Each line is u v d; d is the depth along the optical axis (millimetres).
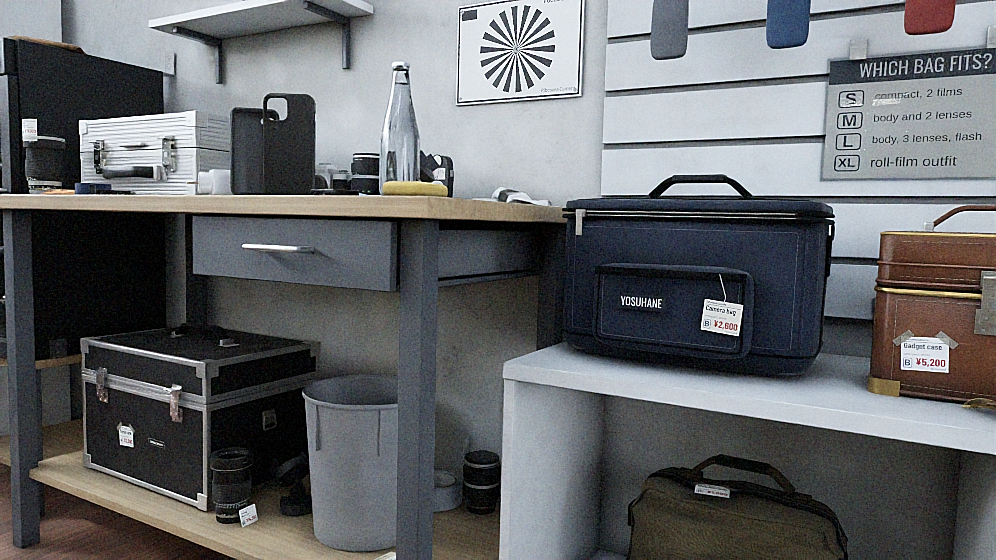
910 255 839
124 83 1804
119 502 1366
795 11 1055
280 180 1095
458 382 1528
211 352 1412
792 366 904
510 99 1415
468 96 1465
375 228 943
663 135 1242
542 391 1089
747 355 926
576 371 951
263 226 1054
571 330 1066
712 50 1191
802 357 897
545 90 1374
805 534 941
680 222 964
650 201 985
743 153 1175
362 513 1177
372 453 1164
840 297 1113
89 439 1531
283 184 1096
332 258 986
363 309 1655
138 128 1445
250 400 1399
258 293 1837
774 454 1202
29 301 1506
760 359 919
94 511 1728
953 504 1072
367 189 1455
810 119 1120
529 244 1309
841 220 1106
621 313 979
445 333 1539
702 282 920
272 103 1770
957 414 776
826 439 1158
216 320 1929
